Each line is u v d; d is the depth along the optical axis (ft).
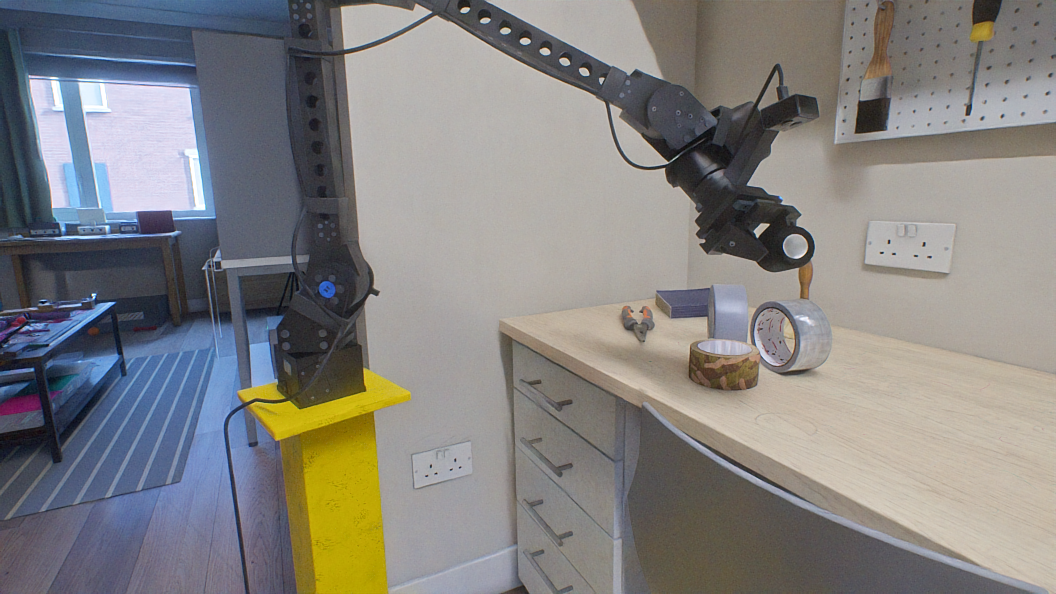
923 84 2.987
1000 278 2.830
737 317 2.789
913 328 3.241
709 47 4.440
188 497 6.088
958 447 1.940
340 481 2.317
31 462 6.962
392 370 3.831
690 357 2.683
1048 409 2.246
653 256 4.735
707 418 2.230
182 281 15.608
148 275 15.487
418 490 4.074
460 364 4.063
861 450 1.933
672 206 4.741
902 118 3.101
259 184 6.788
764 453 1.929
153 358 11.433
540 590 4.125
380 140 3.542
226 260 6.764
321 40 2.050
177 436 7.635
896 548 1.125
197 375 10.266
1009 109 2.659
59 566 4.981
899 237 3.233
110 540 5.346
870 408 2.295
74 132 14.608
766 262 1.944
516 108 3.935
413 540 4.123
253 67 6.559
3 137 13.328
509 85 3.882
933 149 3.049
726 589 1.612
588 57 2.076
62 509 5.906
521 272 4.171
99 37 14.161
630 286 4.674
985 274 2.887
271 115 6.731
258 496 6.078
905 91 3.072
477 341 4.096
